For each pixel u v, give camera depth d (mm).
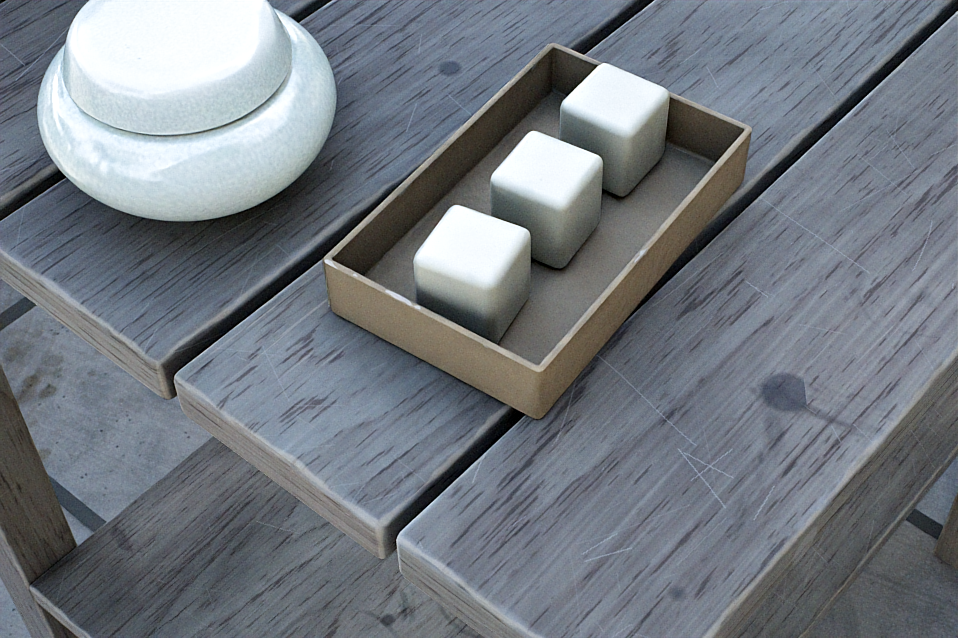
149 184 424
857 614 1099
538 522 395
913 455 965
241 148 426
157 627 880
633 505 399
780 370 428
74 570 904
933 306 444
